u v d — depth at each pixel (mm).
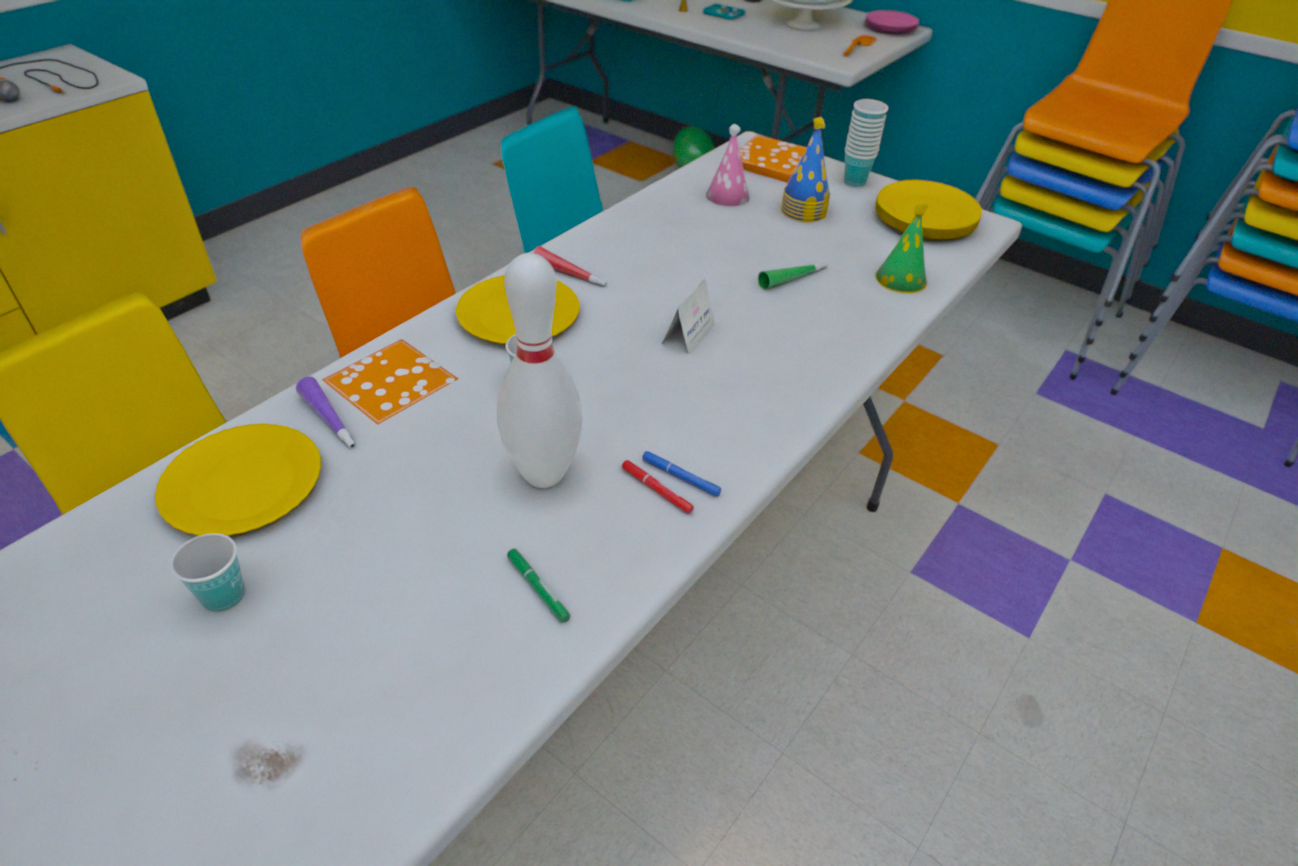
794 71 2758
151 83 2766
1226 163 2607
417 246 1891
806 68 2664
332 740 952
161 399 1590
